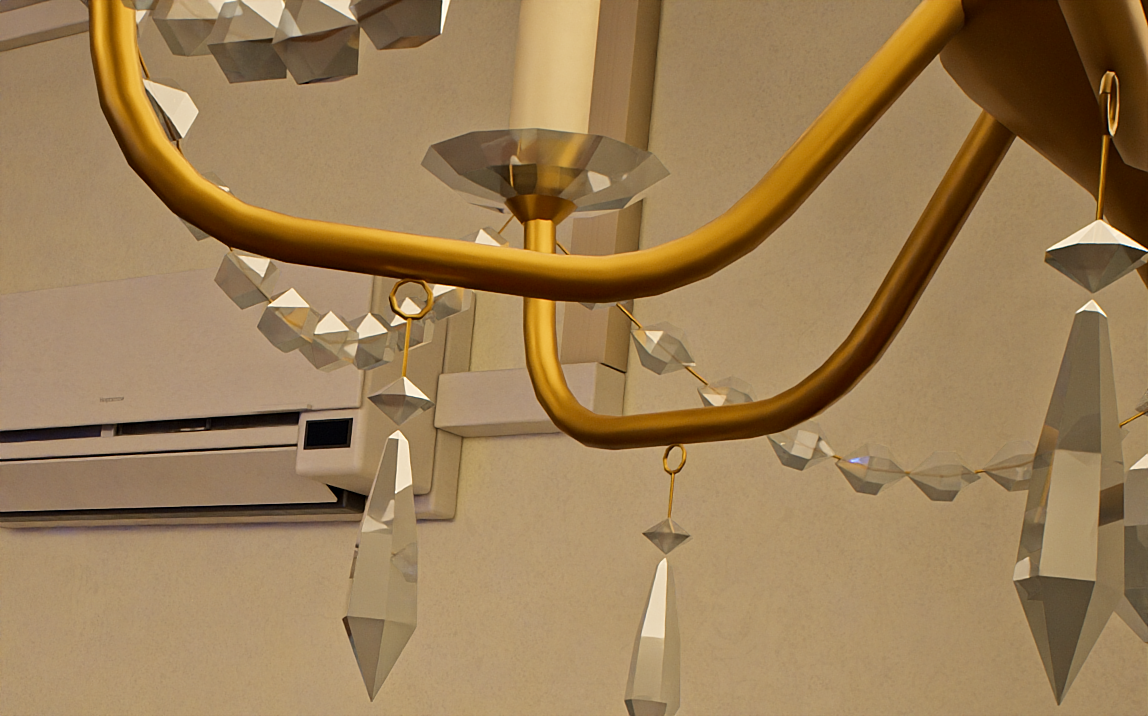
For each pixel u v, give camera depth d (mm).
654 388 2444
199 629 2868
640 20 2458
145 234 3014
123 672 2953
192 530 2895
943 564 2198
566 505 2506
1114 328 2108
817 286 2323
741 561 2349
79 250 3100
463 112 2666
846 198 2312
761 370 2357
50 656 3052
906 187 2267
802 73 2362
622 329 2459
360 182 2764
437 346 2566
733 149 2409
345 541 2719
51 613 3060
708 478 2387
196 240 2947
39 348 2828
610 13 2477
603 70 2475
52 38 3178
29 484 2897
